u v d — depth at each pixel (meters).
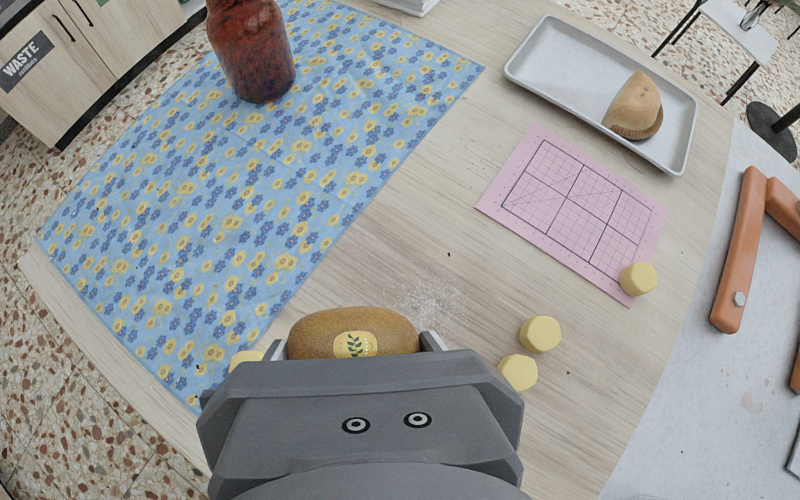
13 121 1.412
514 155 0.381
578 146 0.392
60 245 0.334
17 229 1.266
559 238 0.353
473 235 0.354
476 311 0.332
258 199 0.357
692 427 0.298
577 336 0.327
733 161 0.403
